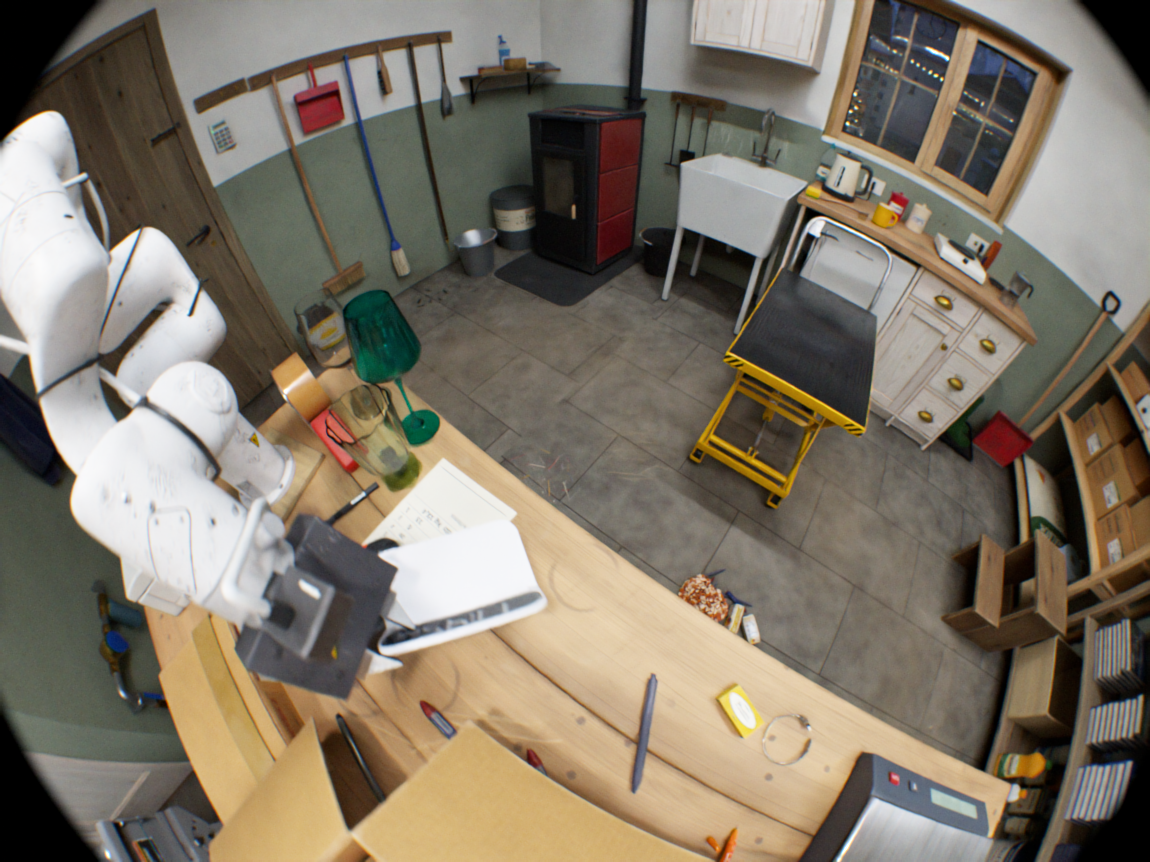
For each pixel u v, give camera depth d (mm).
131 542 94
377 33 1042
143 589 260
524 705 338
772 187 1636
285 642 129
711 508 1389
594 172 1746
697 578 1198
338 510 457
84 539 537
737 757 296
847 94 1155
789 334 1053
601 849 167
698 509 1387
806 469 1491
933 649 962
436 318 2071
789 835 225
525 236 2485
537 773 217
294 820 132
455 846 144
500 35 1502
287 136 1095
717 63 1357
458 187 2130
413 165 1775
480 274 2333
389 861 116
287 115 1022
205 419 163
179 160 723
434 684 344
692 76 1493
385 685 336
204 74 563
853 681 952
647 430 1605
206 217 992
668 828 250
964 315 1038
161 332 243
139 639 577
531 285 2263
